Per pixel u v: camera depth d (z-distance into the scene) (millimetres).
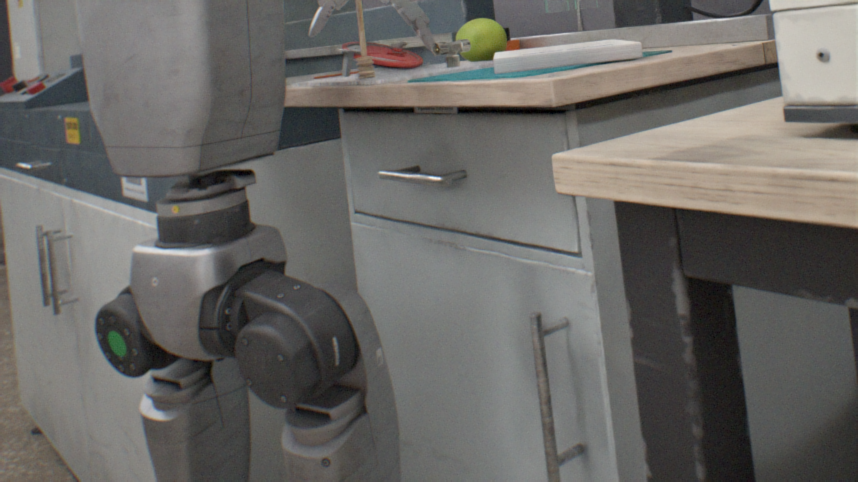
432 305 1016
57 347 1849
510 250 899
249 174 880
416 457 1067
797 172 323
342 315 805
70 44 4108
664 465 412
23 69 4287
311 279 1269
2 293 3725
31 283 2018
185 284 798
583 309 817
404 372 1075
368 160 1106
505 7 1691
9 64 6055
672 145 414
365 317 827
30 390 2121
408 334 1062
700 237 387
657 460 415
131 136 824
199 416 916
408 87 877
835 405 1056
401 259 1062
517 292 892
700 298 405
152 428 918
